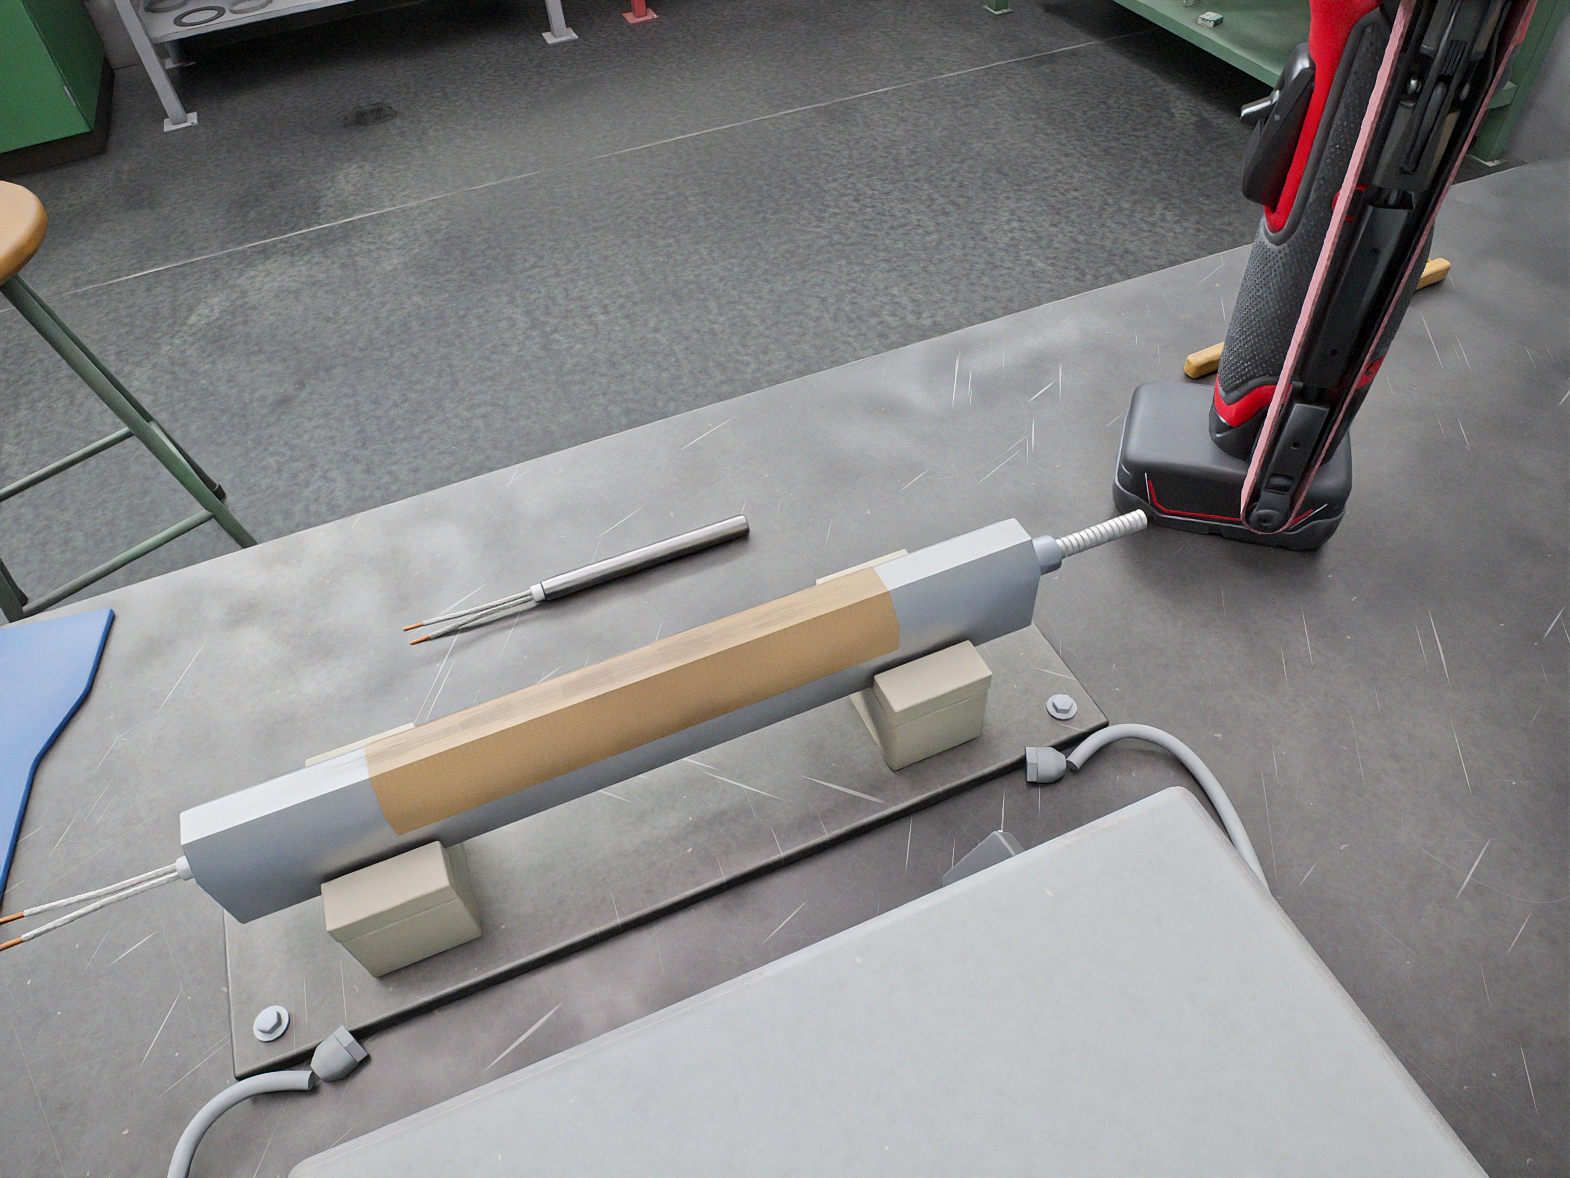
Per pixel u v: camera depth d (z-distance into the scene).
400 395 1.908
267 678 0.453
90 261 2.318
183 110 2.783
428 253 2.244
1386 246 0.338
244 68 3.038
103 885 0.389
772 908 0.371
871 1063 0.211
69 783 0.421
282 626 0.473
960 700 0.379
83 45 2.782
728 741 0.410
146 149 2.701
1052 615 0.453
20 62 2.439
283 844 0.317
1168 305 0.603
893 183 2.337
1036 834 0.385
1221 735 0.408
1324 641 0.436
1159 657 0.435
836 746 0.405
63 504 1.759
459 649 0.458
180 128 2.769
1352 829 0.378
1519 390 0.538
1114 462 0.516
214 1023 0.352
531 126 2.640
